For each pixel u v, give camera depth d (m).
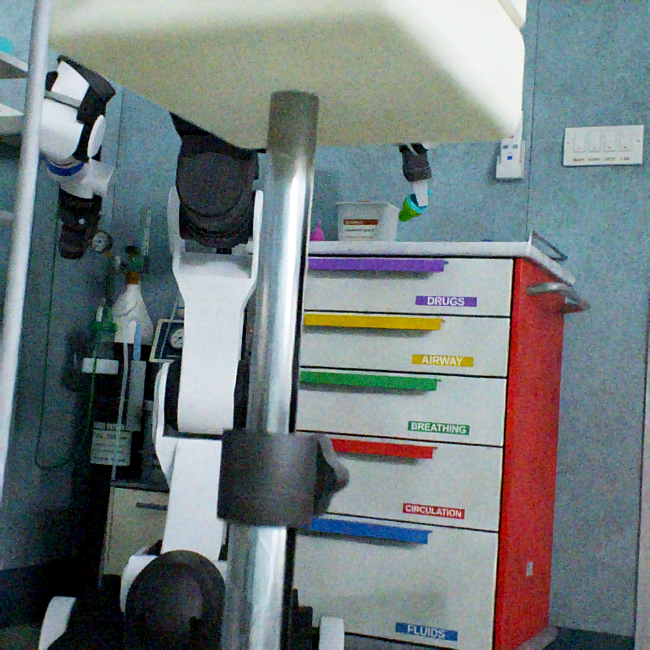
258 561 0.502
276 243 0.518
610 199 2.711
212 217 1.879
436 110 0.540
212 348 2.108
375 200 2.958
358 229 2.757
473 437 2.274
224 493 0.508
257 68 0.494
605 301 2.690
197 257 2.163
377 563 2.328
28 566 2.971
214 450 2.112
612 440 2.650
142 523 2.680
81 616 2.178
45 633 2.160
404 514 2.316
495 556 2.232
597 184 2.728
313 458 0.513
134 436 3.026
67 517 3.134
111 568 2.701
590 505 2.654
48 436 3.045
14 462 2.918
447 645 2.251
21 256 0.416
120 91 3.311
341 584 2.355
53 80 2.019
